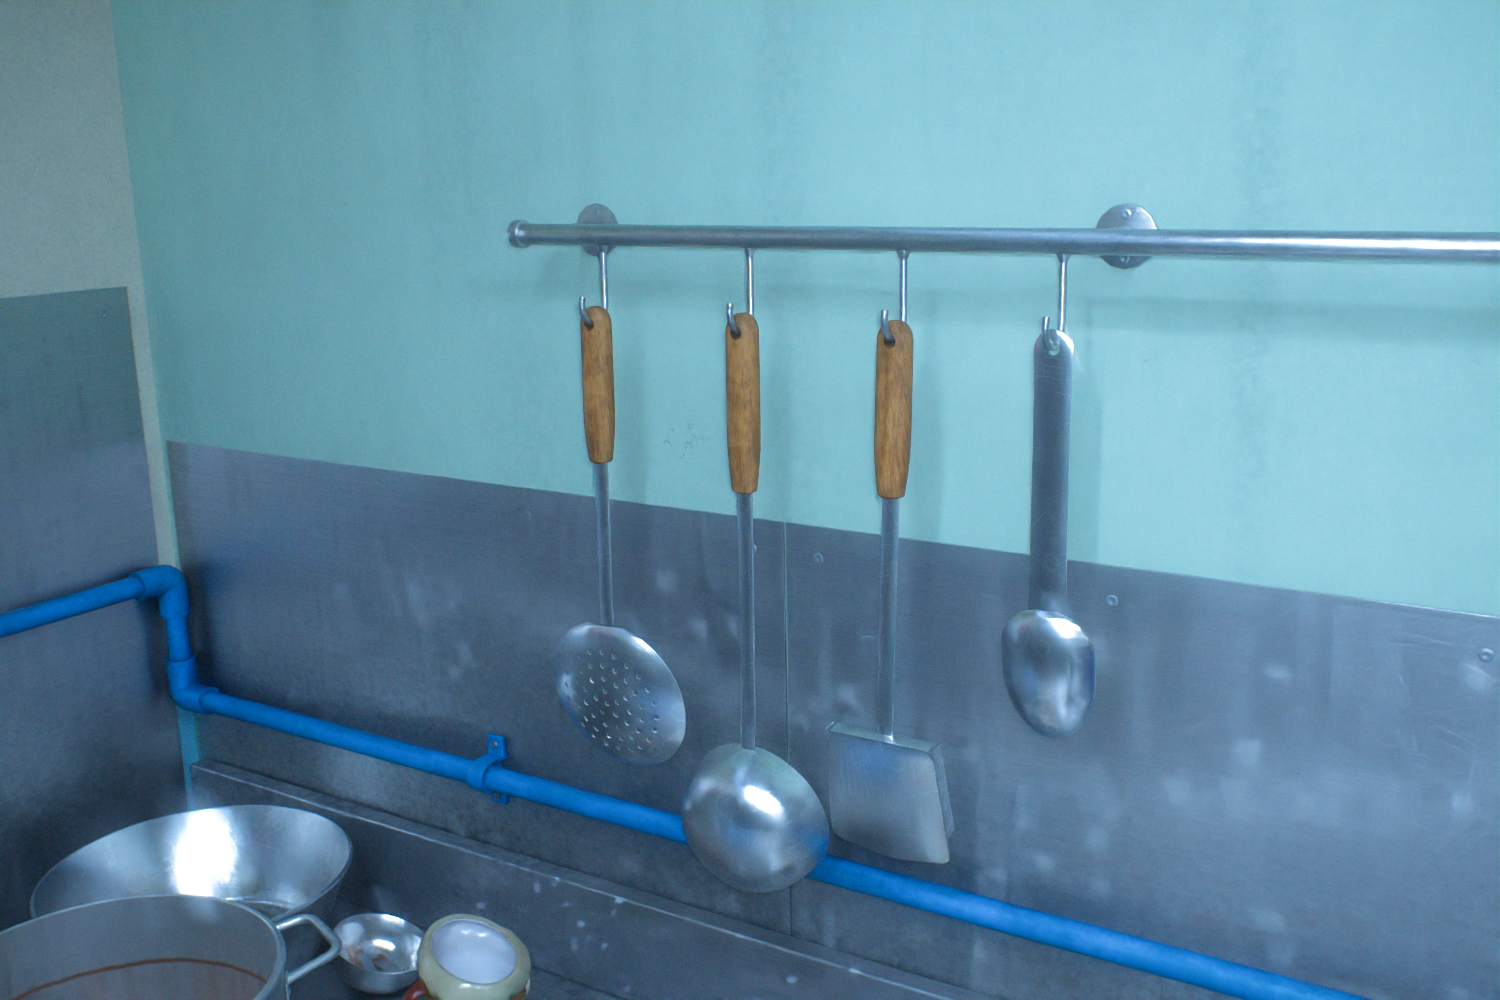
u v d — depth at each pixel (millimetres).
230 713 1500
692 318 1135
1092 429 981
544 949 1334
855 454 1082
